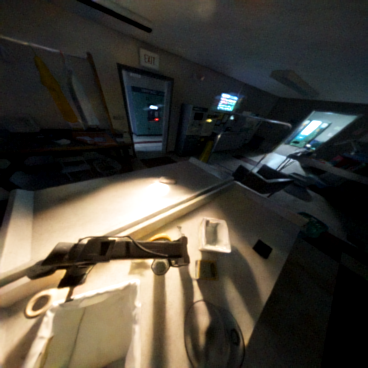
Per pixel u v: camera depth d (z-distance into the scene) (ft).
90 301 1.319
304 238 5.730
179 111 9.305
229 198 3.788
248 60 5.779
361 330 3.363
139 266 1.969
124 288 1.313
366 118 11.008
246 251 2.429
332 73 5.678
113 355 1.244
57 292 1.356
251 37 3.966
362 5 2.371
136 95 12.151
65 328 1.219
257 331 3.082
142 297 1.673
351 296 4.013
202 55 6.089
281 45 4.133
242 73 7.940
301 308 3.579
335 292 4.045
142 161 9.969
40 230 2.221
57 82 4.769
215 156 13.430
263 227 3.005
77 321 1.358
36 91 5.136
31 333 1.320
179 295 1.743
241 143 16.620
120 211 2.814
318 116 22.183
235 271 2.102
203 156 9.445
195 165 5.450
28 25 4.030
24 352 1.224
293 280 4.172
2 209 4.860
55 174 7.110
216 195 3.704
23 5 3.765
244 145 19.626
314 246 5.436
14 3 3.681
